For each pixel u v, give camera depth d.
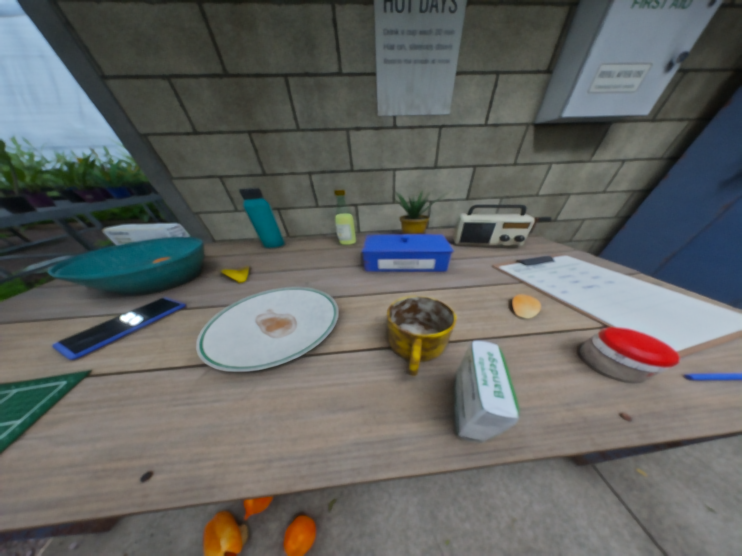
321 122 0.854
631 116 0.841
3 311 0.416
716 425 0.201
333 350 0.300
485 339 0.316
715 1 0.635
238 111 0.807
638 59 0.711
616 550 0.494
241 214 1.076
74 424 0.222
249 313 0.373
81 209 1.426
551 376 0.252
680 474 0.607
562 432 0.200
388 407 0.226
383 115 0.856
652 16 0.646
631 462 0.635
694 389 0.232
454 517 0.549
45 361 0.300
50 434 0.214
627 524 0.528
